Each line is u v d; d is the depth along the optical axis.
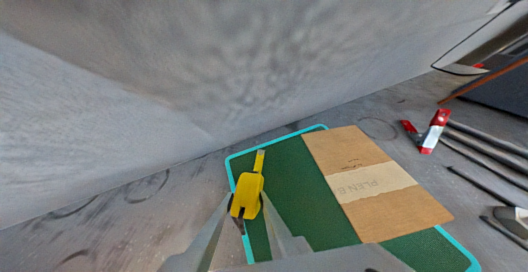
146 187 0.195
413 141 0.220
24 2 0.070
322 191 0.173
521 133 0.220
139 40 0.101
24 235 0.161
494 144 0.205
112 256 0.142
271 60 0.168
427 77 0.374
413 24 0.229
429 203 0.153
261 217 0.156
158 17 0.095
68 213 0.176
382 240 0.133
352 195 0.164
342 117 0.277
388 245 0.132
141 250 0.144
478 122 0.244
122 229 0.159
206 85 0.159
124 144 0.184
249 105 0.229
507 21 0.427
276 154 0.218
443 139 0.214
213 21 0.110
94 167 0.198
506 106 0.240
